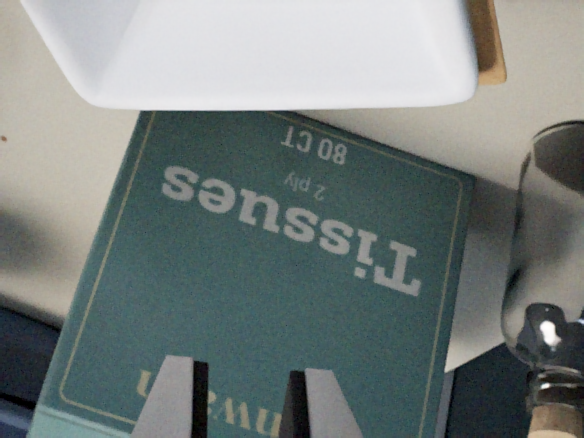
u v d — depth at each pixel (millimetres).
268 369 379
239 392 373
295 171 416
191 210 398
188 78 352
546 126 408
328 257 404
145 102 356
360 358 390
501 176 435
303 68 342
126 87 358
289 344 385
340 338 392
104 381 363
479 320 517
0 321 585
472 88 326
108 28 354
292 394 162
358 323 396
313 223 409
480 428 960
